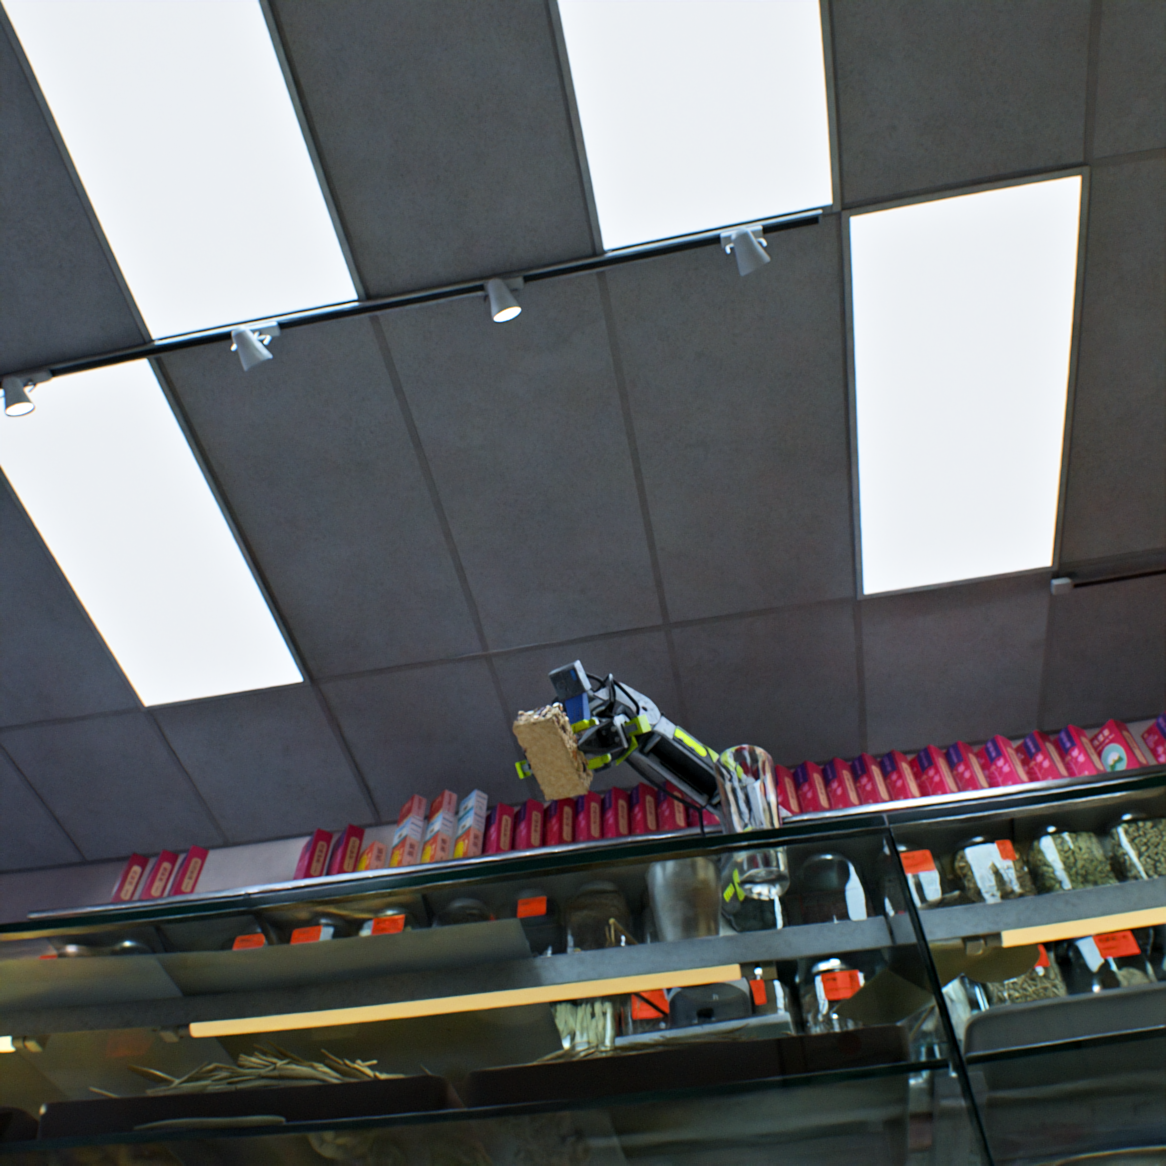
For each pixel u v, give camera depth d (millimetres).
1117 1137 725
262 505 2902
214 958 923
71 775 3566
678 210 2402
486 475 2841
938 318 2559
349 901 3136
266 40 2185
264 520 2932
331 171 2361
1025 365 2633
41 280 2511
